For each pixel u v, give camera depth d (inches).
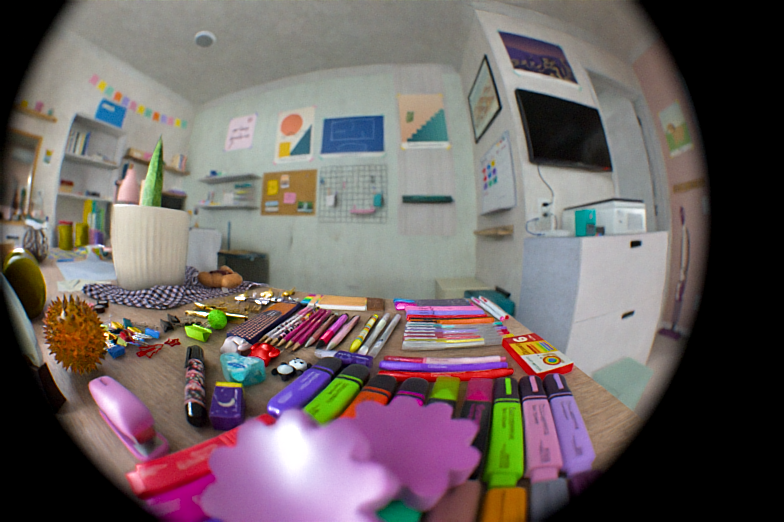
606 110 52.41
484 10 42.35
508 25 40.85
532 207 38.19
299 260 84.72
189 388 4.45
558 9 30.38
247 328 10.70
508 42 40.77
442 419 3.49
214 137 99.73
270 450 2.16
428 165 75.71
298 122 89.73
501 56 41.18
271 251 87.40
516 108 40.00
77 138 35.44
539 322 27.93
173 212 14.78
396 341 11.15
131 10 28.17
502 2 38.46
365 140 83.27
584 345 17.87
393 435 3.18
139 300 10.55
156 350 6.54
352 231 81.58
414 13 52.72
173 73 69.73
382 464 2.38
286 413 2.89
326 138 86.50
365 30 62.87
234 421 3.92
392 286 77.23
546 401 3.63
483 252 64.75
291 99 91.73
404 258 77.24
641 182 35.78
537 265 31.80
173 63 63.44
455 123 76.96
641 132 31.66
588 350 17.47
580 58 34.94
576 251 21.07
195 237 52.31
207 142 100.60
